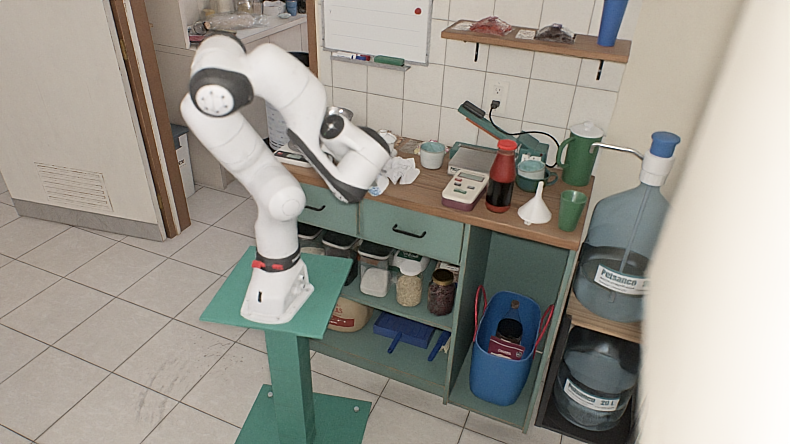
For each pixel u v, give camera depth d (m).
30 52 2.476
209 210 3.238
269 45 1.080
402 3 1.796
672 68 1.585
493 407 2.066
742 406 0.190
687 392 0.260
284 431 1.819
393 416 2.042
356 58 1.912
